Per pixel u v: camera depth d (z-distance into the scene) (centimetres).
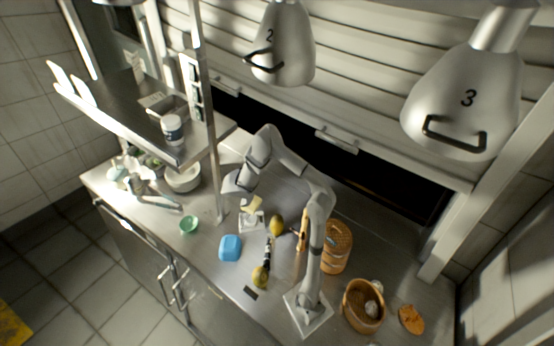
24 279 200.9
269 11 57.5
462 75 43.6
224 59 120.0
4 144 197.6
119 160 147.3
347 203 138.1
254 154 74.3
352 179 271.0
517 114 45.1
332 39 91.0
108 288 197.5
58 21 198.9
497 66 42.0
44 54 198.2
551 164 81.2
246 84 119.3
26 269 205.5
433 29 76.0
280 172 150.2
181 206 125.4
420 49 79.1
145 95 120.8
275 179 146.6
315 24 92.2
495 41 41.9
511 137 74.4
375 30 84.0
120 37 183.5
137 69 125.0
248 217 124.1
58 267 206.8
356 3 83.6
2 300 192.2
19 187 211.8
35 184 218.5
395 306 104.7
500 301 85.4
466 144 40.9
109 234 226.3
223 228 122.0
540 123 70.4
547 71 69.1
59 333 179.4
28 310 188.1
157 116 101.0
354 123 98.0
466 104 43.0
